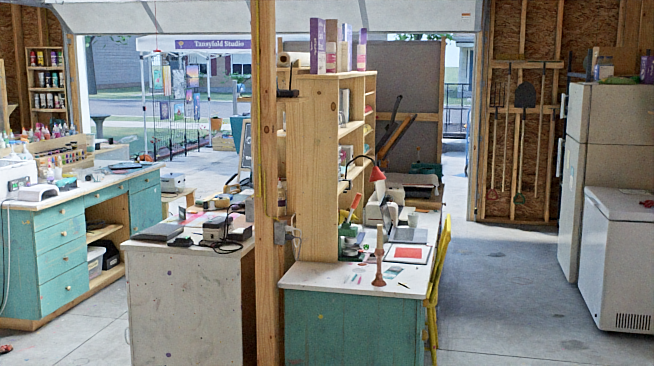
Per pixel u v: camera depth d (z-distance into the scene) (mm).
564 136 6807
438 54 5233
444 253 3512
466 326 4378
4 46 8261
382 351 3001
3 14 8180
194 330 3137
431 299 3592
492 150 7195
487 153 7075
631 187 4895
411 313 2936
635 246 4082
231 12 7073
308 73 3407
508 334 4252
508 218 7237
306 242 3340
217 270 3051
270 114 2845
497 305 4756
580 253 5066
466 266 5659
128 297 3185
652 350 4023
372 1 6626
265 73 2814
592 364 3834
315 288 2999
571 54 6644
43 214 4200
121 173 5185
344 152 3824
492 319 4498
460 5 6508
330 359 3065
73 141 5495
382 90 5382
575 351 4005
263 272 2991
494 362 3855
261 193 2921
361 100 3977
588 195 4754
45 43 8040
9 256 4151
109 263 5222
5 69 8319
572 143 5209
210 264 3053
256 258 2986
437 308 4430
